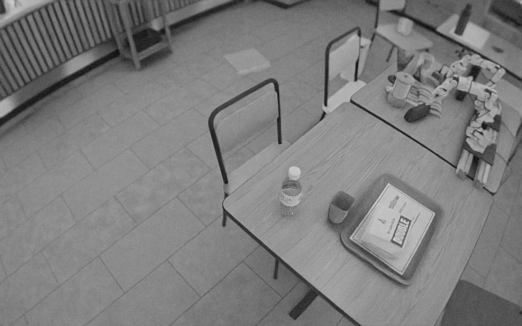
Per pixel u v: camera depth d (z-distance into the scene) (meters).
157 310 1.490
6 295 1.476
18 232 1.740
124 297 1.526
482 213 0.963
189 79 2.662
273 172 1.084
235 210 0.993
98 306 1.487
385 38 2.296
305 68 2.755
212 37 3.131
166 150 2.153
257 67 2.757
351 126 1.223
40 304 1.466
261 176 1.074
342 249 0.905
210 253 1.690
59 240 1.718
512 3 2.694
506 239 1.671
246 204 1.006
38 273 1.579
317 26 3.299
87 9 2.355
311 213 0.983
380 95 1.352
